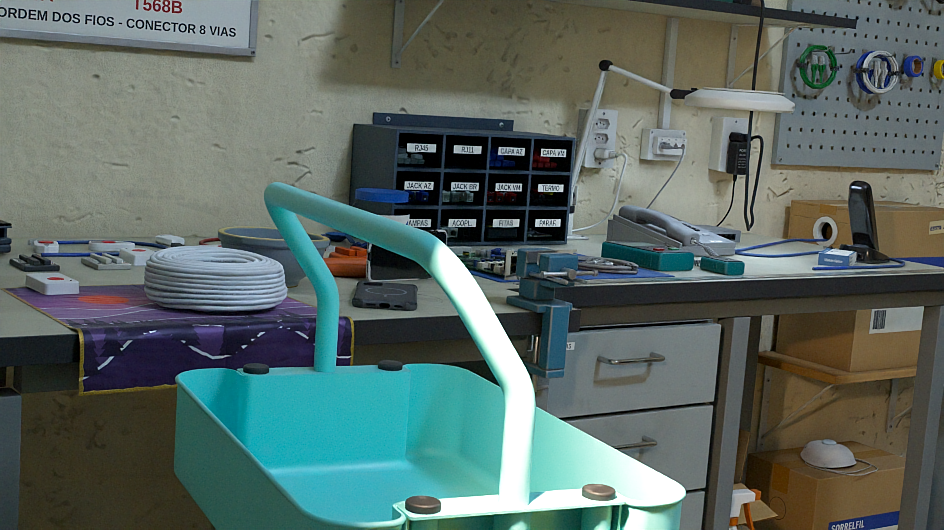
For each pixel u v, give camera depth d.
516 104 2.646
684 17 2.856
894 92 3.271
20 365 1.402
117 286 1.740
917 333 3.104
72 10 2.111
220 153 2.303
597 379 2.109
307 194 1.163
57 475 2.224
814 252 2.734
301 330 1.580
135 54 2.191
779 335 3.151
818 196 3.196
